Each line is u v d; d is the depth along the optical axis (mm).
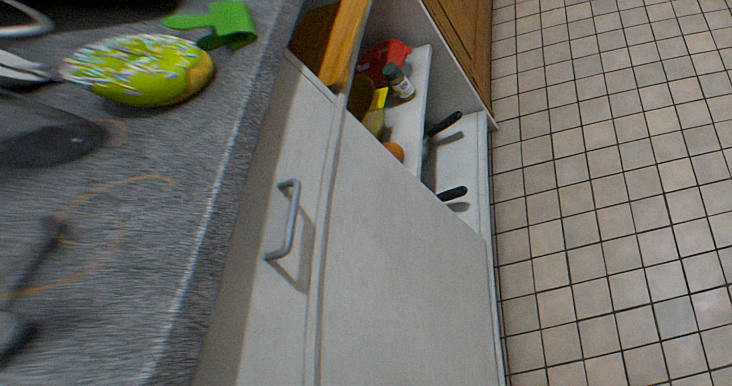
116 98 355
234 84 385
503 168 1380
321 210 508
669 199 1322
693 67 1529
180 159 345
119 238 310
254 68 395
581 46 1586
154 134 359
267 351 374
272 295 396
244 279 366
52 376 267
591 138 1416
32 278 298
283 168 446
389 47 959
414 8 935
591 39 1599
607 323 1177
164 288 291
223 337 333
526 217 1308
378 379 561
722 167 1361
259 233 395
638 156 1384
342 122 589
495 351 1033
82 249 307
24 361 272
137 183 334
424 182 1231
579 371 1127
